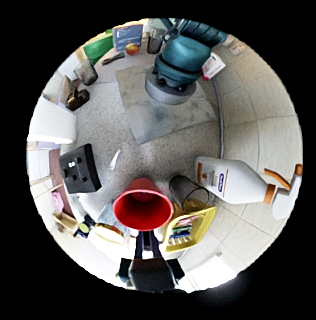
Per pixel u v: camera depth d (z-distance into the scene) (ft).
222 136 0.827
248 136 0.501
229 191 0.360
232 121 0.682
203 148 0.797
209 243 0.602
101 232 0.257
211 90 0.806
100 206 0.564
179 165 0.739
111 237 0.275
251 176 0.252
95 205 0.547
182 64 0.262
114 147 0.588
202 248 0.652
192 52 0.164
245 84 0.349
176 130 0.679
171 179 0.729
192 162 0.773
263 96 0.209
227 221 0.547
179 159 0.735
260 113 0.317
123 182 0.623
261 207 0.248
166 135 0.690
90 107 0.480
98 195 0.560
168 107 0.645
